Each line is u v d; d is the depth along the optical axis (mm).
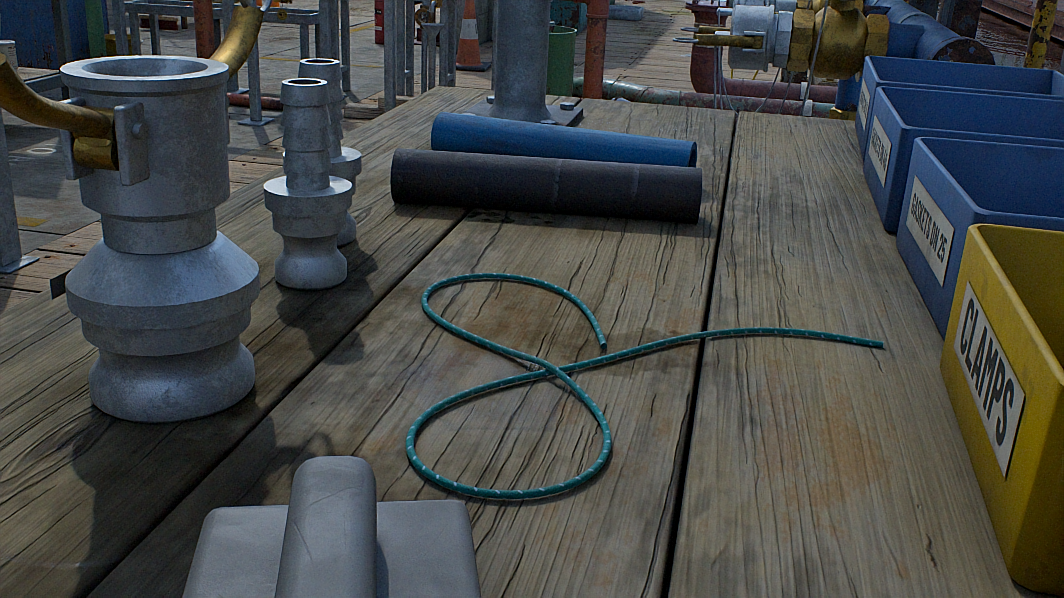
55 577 295
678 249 608
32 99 298
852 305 534
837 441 394
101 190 356
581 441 385
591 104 1043
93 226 3406
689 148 724
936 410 423
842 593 305
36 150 4330
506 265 568
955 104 777
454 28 5699
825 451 386
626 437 389
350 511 245
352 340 463
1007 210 611
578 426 396
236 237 592
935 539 334
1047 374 299
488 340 462
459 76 6650
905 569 318
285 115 495
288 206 498
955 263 480
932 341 493
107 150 338
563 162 658
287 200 497
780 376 447
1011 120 773
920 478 371
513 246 600
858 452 387
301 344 456
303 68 553
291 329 471
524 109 911
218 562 261
